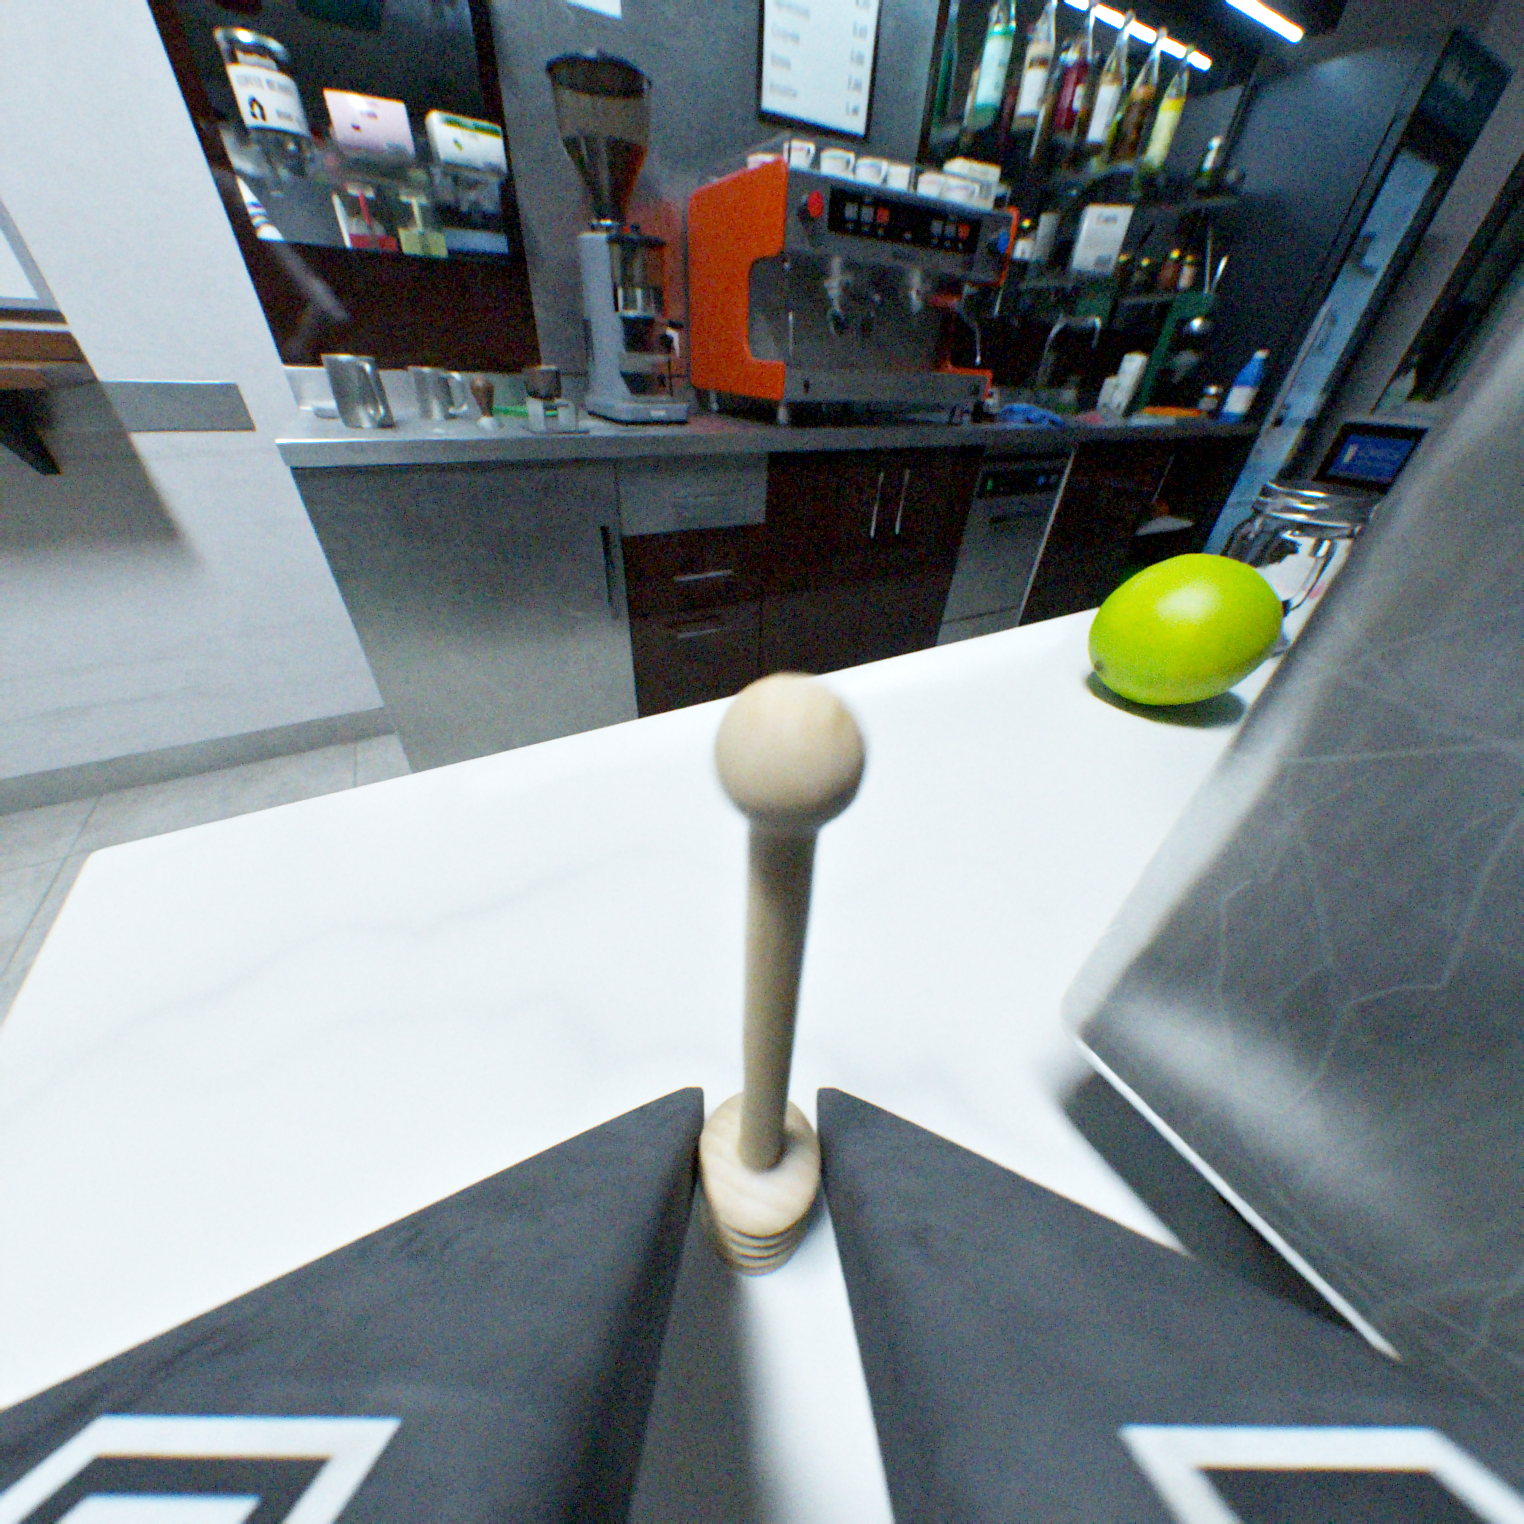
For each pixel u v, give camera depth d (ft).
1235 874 0.224
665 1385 0.286
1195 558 0.798
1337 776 0.189
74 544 4.181
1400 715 0.173
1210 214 7.629
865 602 5.948
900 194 4.191
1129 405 7.829
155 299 3.778
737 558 4.923
